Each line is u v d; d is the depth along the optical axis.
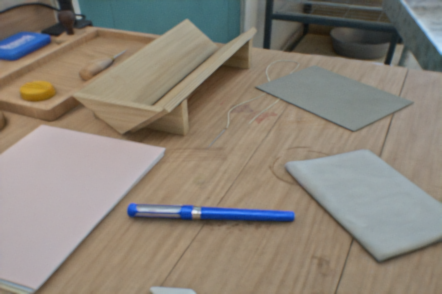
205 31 1.544
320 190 0.443
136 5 1.133
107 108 0.498
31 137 0.523
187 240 0.400
